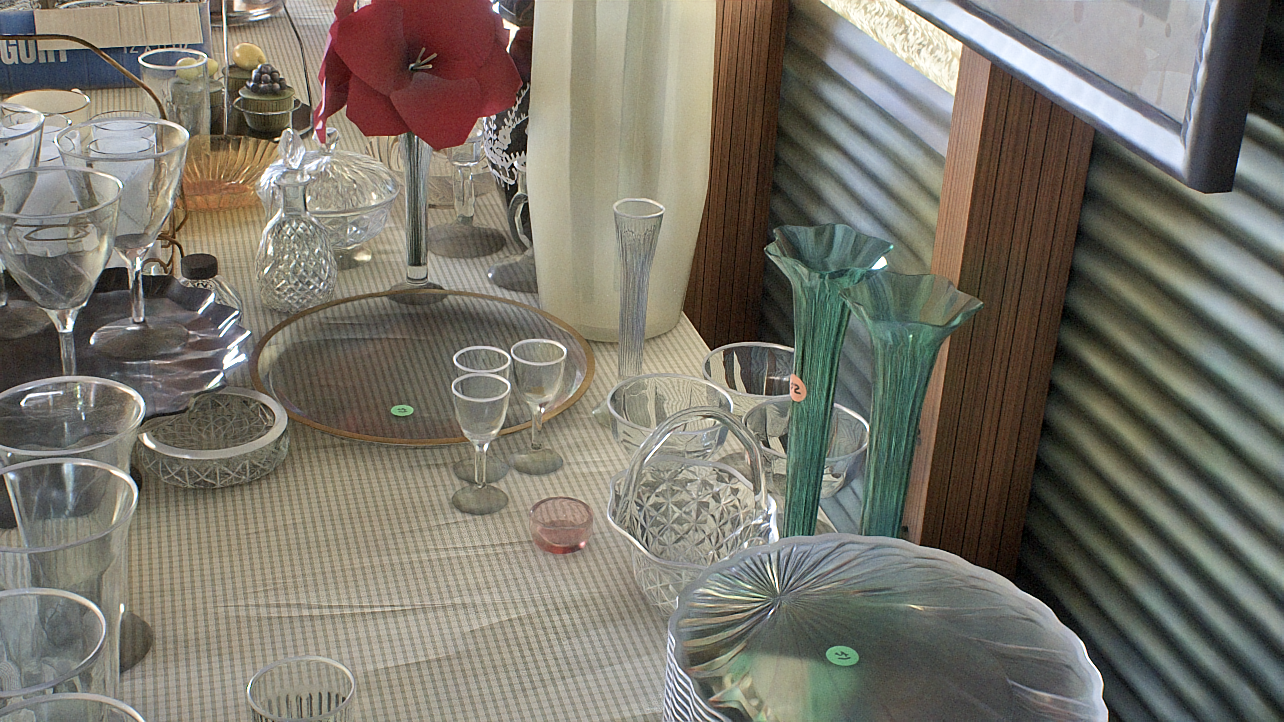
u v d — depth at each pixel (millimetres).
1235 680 1096
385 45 1477
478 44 1506
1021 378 1280
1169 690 1176
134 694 1084
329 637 1148
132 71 2167
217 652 1127
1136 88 964
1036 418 1301
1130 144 947
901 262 1538
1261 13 858
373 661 1127
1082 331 1250
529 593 1206
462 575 1222
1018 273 1236
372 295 1601
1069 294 1254
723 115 1790
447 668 1124
